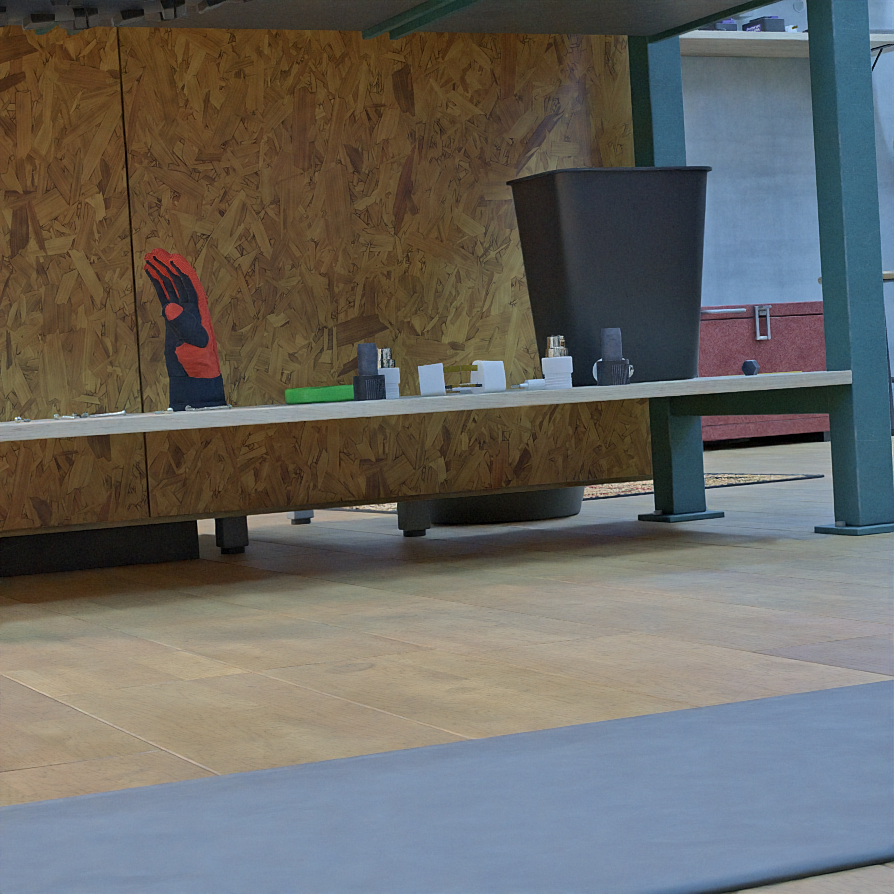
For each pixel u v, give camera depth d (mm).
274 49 3021
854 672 1565
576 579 2396
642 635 1858
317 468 3053
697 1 2839
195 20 2751
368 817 1125
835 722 1329
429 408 2501
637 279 2846
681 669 1635
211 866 1031
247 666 1811
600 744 1302
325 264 3057
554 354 2597
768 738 1287
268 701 1599
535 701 1519
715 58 6201
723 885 936
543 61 3207
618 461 3267
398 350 3107
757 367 2890
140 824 1143
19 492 2867
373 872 997
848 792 1113
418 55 3118
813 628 1834
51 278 2885
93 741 1461
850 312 2759
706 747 1270
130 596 2522
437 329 3134
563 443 3225
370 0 2684
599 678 1614
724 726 1339
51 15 963
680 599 2126
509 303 3185
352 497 3077
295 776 1257
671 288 2870
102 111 2914
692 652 1728
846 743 1255
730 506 3459
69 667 1879
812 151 6350
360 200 3079
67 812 1189
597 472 3251
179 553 3029
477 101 3160
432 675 1686
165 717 1551
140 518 2941
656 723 1366
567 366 2598
